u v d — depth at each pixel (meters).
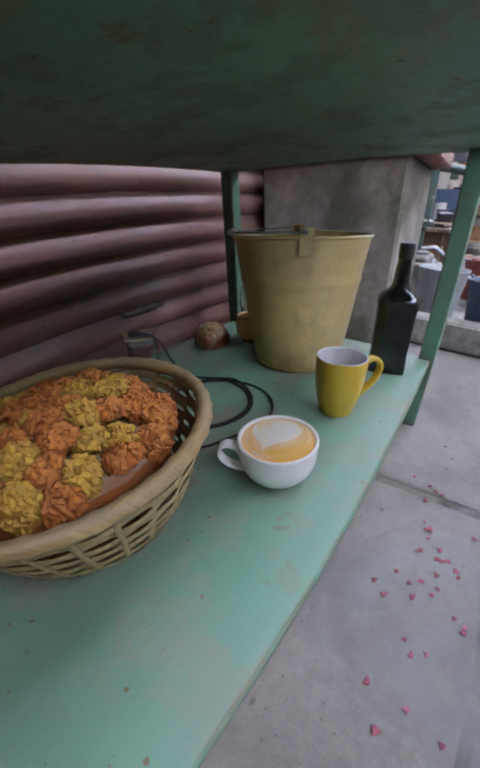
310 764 0.329
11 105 0.247
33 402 0.329
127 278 0.807
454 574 0.511
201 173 0.863
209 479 0.449
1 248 0.560
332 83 0.260
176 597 0.312
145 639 0.279
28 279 0.624
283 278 0.561
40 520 0.248
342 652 0.431
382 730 0.349
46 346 0.710
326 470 0.452
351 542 0.583
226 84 0.258
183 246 0.931
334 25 0.172
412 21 0.164
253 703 0.386
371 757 0.329
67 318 0.715
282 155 0.601
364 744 0.340
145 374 0.470
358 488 0.421
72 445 0.280
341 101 0.305
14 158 0.417
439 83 0.249
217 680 0.250
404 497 0.662
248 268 0.595
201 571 0.336
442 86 0.255
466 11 0.150
